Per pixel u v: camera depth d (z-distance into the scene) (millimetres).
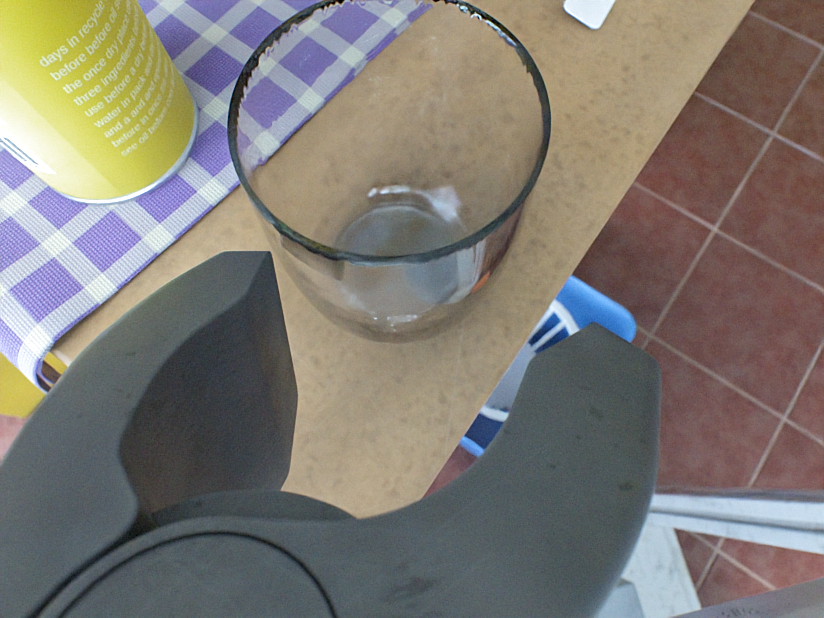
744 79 1152
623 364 109
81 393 93
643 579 745
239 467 138
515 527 76
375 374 216
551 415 93
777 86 1146
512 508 78
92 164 210
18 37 157
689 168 1094
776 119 1123
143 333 106
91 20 171
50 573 71
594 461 86
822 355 980
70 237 234
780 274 1026
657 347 990
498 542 74
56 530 75
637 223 1061
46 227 235
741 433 944
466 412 211
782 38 1181
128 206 237
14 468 82
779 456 931
